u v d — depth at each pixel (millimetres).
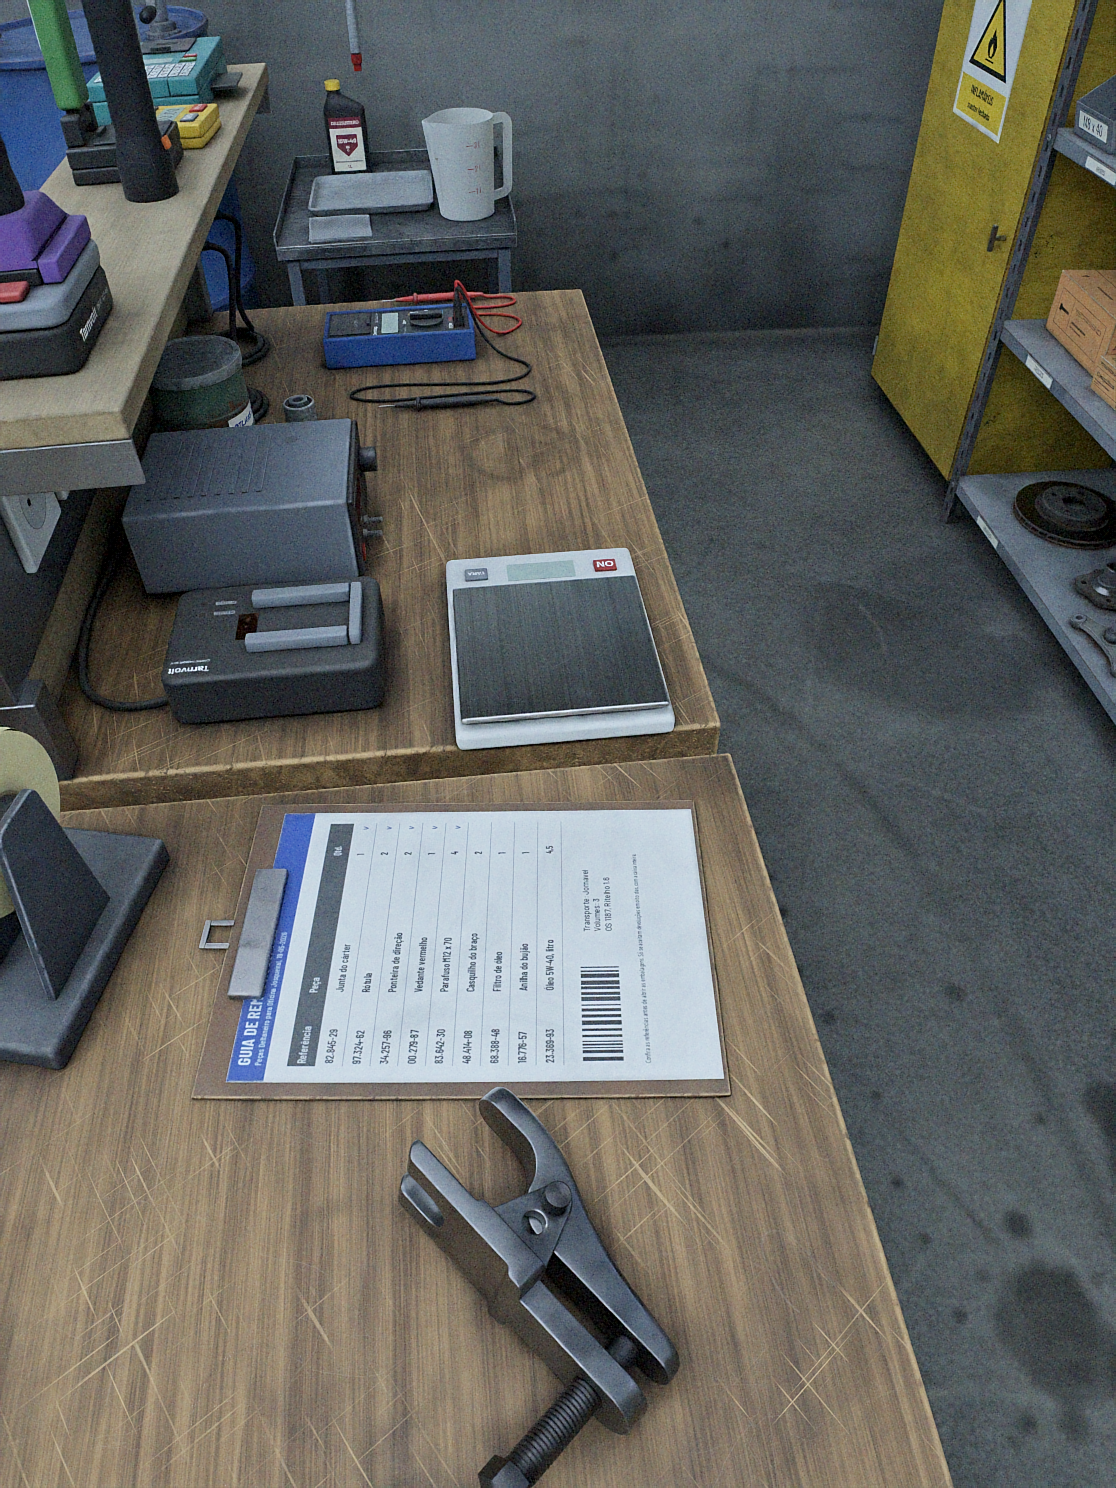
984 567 2467
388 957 671
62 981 632
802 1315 521
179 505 890
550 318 1360
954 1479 1189
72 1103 603
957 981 1676
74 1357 506
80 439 592
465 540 1003
